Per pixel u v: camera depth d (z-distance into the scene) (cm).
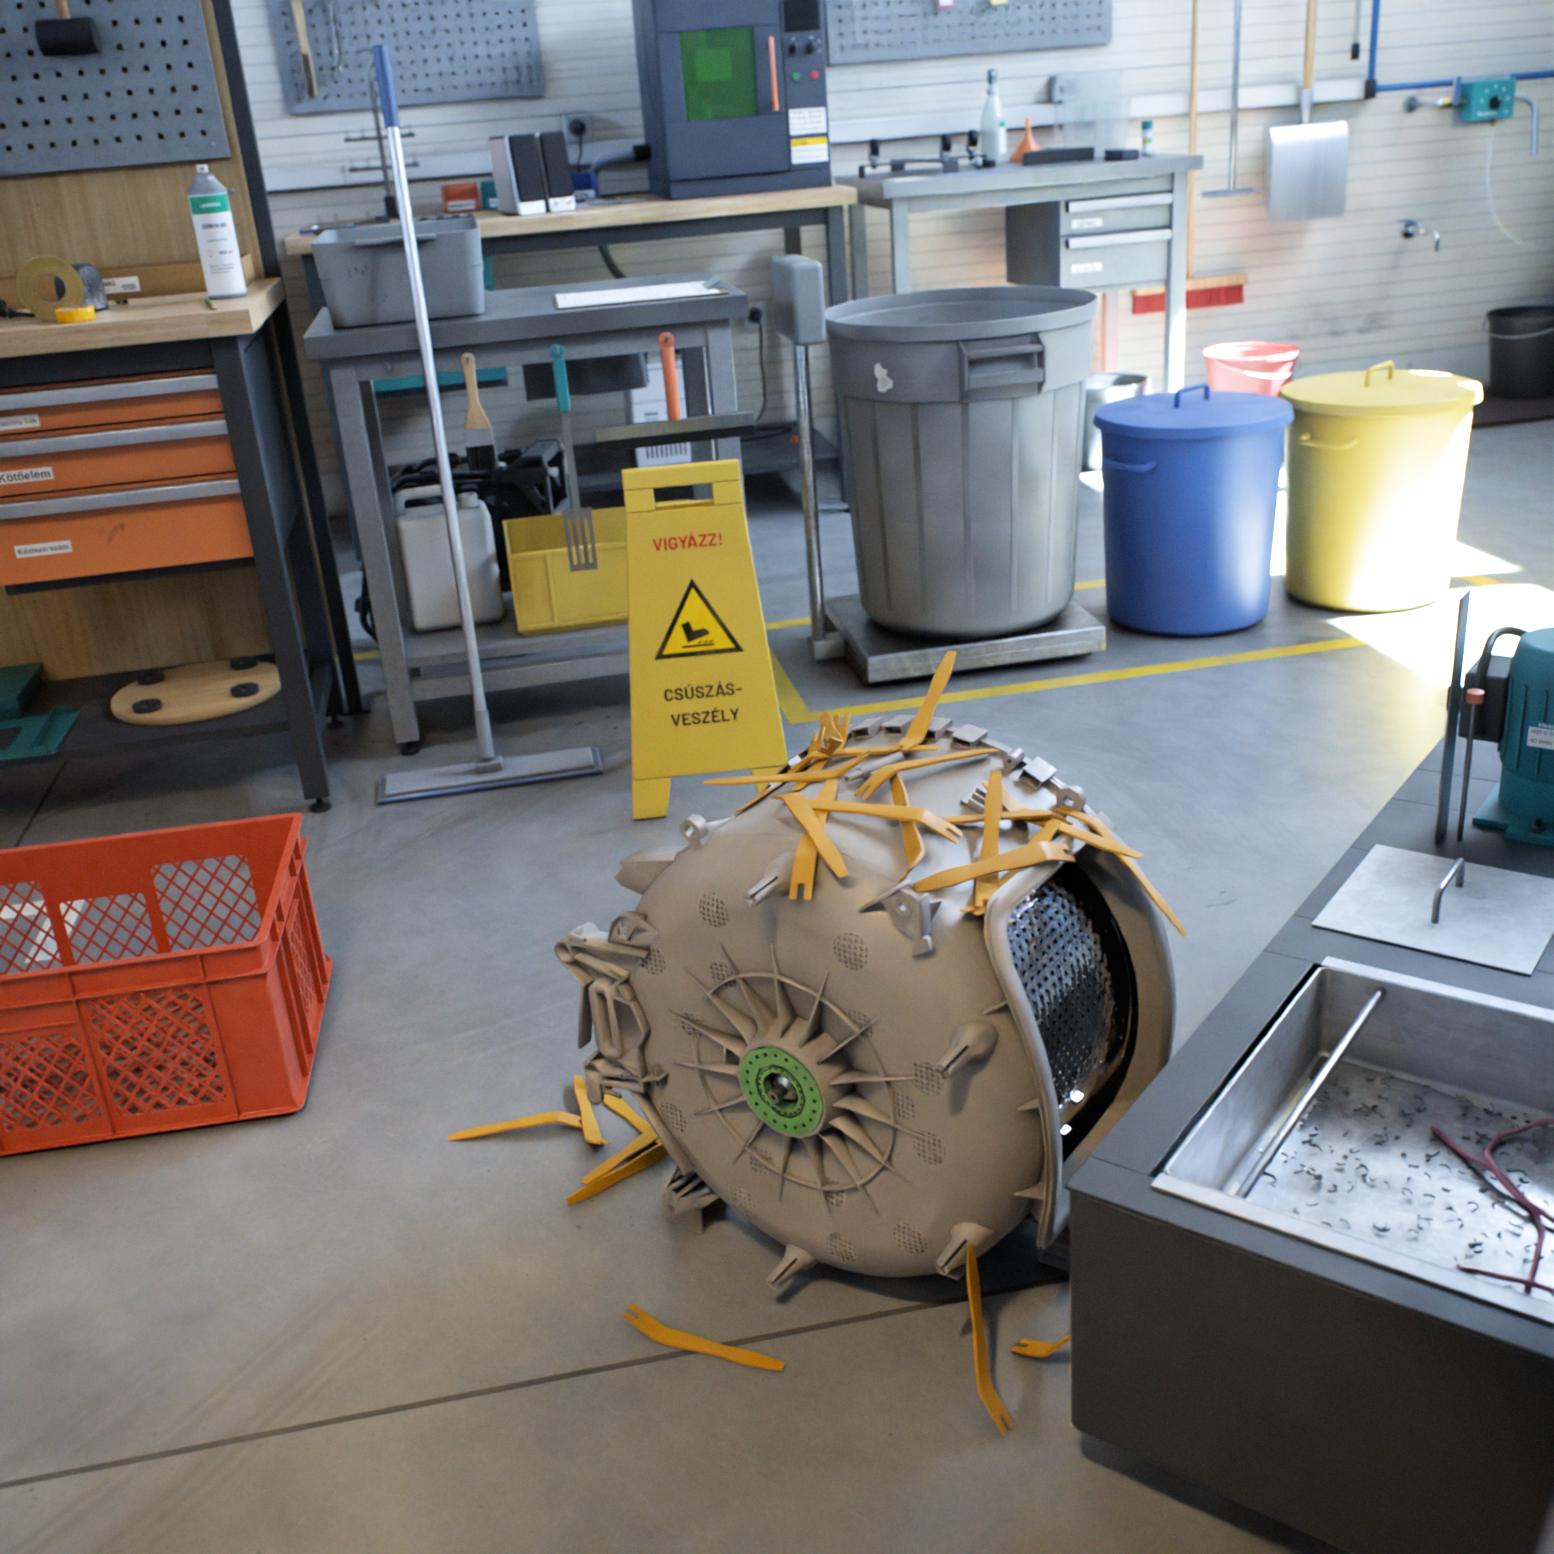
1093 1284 131.0
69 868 228.2
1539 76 533.2
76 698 313.0
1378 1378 117.5
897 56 497.7
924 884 145.1
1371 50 519.8
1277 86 521.0
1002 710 317.4
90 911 264.3
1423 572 350.6
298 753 289.9
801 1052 152.4
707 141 437.0
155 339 256.5
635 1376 158.8
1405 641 336.9
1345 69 527.0
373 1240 181.1
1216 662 333.3
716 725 279.4
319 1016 225.1
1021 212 494.4
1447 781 177.4
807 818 150.5
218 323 257.4
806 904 146.6
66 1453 155.0
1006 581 326.4
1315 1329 119.3
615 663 319.8
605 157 472.5
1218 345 554.7
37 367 258.9
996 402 309.7
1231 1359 125.2
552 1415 154.9
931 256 524.6
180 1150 200.0
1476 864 173.1
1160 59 514.8
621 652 320.8
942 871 146.0
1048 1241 151.0
